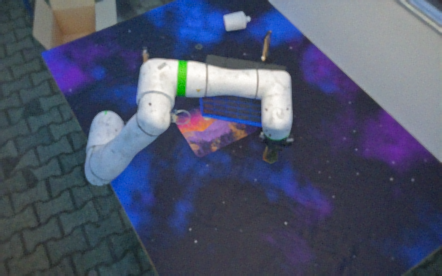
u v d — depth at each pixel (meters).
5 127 2.927
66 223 2.519
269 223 1.681
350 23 1.945
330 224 1.677
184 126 1.954
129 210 1.719
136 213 1.711
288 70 2.152
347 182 1.783
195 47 2.253
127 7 3.646
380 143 1.893
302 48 2.240
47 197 2.618
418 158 1.847
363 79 2.042
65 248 2.433
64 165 2.749
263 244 1.632
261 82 1.438
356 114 1.987
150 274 2.344
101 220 2.529
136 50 2.243
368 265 1.584
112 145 1.455
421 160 1.841
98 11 3.169
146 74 1.385
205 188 1.772
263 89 1.444
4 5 3.667
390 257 1.601
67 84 2.110
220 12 2.412
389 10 1.709
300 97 2.050
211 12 2.412
